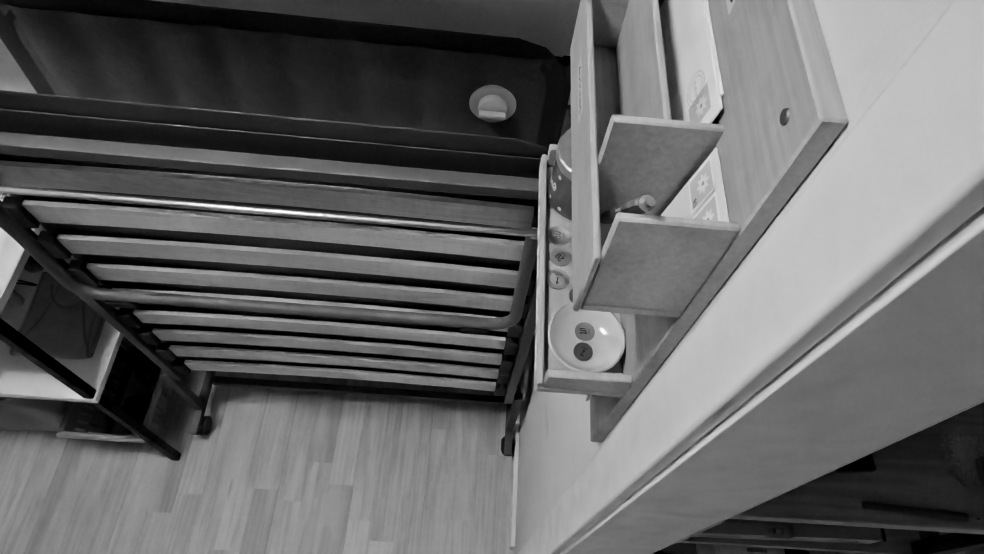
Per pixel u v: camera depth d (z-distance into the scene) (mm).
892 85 240
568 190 659
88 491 1692
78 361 1355
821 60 312
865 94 285
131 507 1682
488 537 1717
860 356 302
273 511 1705
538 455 1338
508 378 1435
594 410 739
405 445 1820
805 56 314
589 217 427
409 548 1688
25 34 874
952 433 1007
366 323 1267
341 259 1018
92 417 1698
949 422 1016
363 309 1080
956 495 959
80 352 1345
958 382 324
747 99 377
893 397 346
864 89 286
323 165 785
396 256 1021
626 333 619
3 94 737
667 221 369
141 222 944
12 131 788
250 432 1802
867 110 256
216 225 944
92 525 1653
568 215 690
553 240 683
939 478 969
